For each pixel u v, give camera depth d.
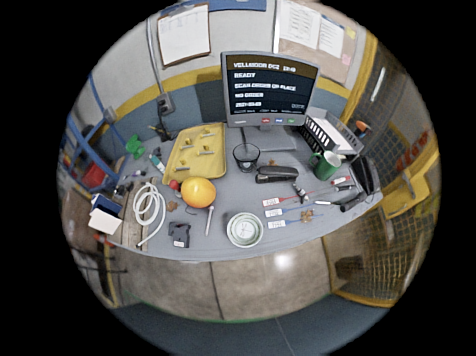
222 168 0.402
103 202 0.188
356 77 0.304
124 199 0.313
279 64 0.222
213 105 0.513
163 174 0.391
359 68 0.230
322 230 0.285
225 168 0.376
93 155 0.192
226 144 0.479
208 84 0.403
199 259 0.242
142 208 0.303
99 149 0.358
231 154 0.445
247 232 0.283
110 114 0.234
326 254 0.900
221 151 0.451
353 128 0.985
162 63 0.219
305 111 0.390
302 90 0.306
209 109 0.528
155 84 0.296
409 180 0.157
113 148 0.450
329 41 0.152
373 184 0.305
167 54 0.179
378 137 0.823
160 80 0.283
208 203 0.285
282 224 0.301
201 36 0.160
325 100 0.526
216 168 0.403
